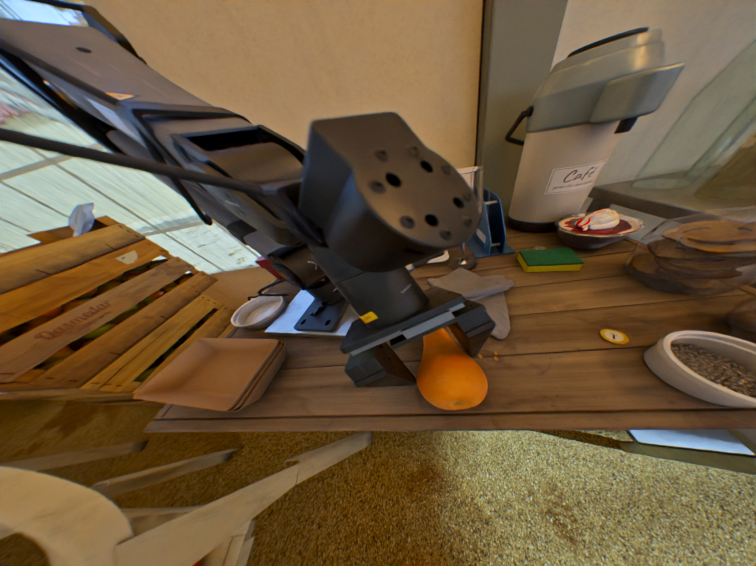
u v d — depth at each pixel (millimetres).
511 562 464
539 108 294
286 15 322
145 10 313
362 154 61
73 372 454
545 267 321
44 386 432
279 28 332
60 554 181
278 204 87
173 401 222
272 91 393
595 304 260
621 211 631
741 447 473
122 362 524
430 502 565
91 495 207
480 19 322
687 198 336
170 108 111
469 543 496
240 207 119
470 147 472
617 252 334
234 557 325
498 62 331
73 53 126
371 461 664
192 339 681
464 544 497
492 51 321
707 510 469
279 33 336
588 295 274
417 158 74
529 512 517
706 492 489
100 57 131
